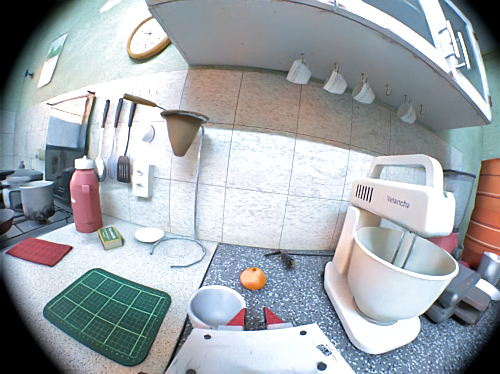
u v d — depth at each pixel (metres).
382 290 0.165
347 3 0.167
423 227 0.153
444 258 0.168
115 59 0.415
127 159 0.446
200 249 0.466
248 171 0.506
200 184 0.506
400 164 0.252
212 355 0.070
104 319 0.134
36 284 0.096
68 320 0.091
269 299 0.303
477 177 0.586
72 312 0.107
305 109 0.486
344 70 0.382
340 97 0.483
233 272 0.386
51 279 0.130
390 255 0.299
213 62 0.437
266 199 0.520
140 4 0.367
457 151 0.536
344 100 0.485
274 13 0.219
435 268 0.182
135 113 0.459
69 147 0.447
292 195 0.523
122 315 0.160
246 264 0.432
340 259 0.378
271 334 0.100
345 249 0.367
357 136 0.504
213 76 0.457
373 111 0.493
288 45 0.327
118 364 0.082
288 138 0.497
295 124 0.492
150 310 0.198
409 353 0.117
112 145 0.444
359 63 0.324
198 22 0.244
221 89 0.466
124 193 0.496
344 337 0.192
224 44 0.340
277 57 0.391
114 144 0.468
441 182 0.163
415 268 0.236
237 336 0.097
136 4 0.363
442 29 0.151
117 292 0.202
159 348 0.135
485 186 0.295
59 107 0.405
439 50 0.179
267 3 0.193
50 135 0.422
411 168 0.531
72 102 0.414
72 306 0.116
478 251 0.277
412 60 0.221
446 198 0.146
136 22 0.389
